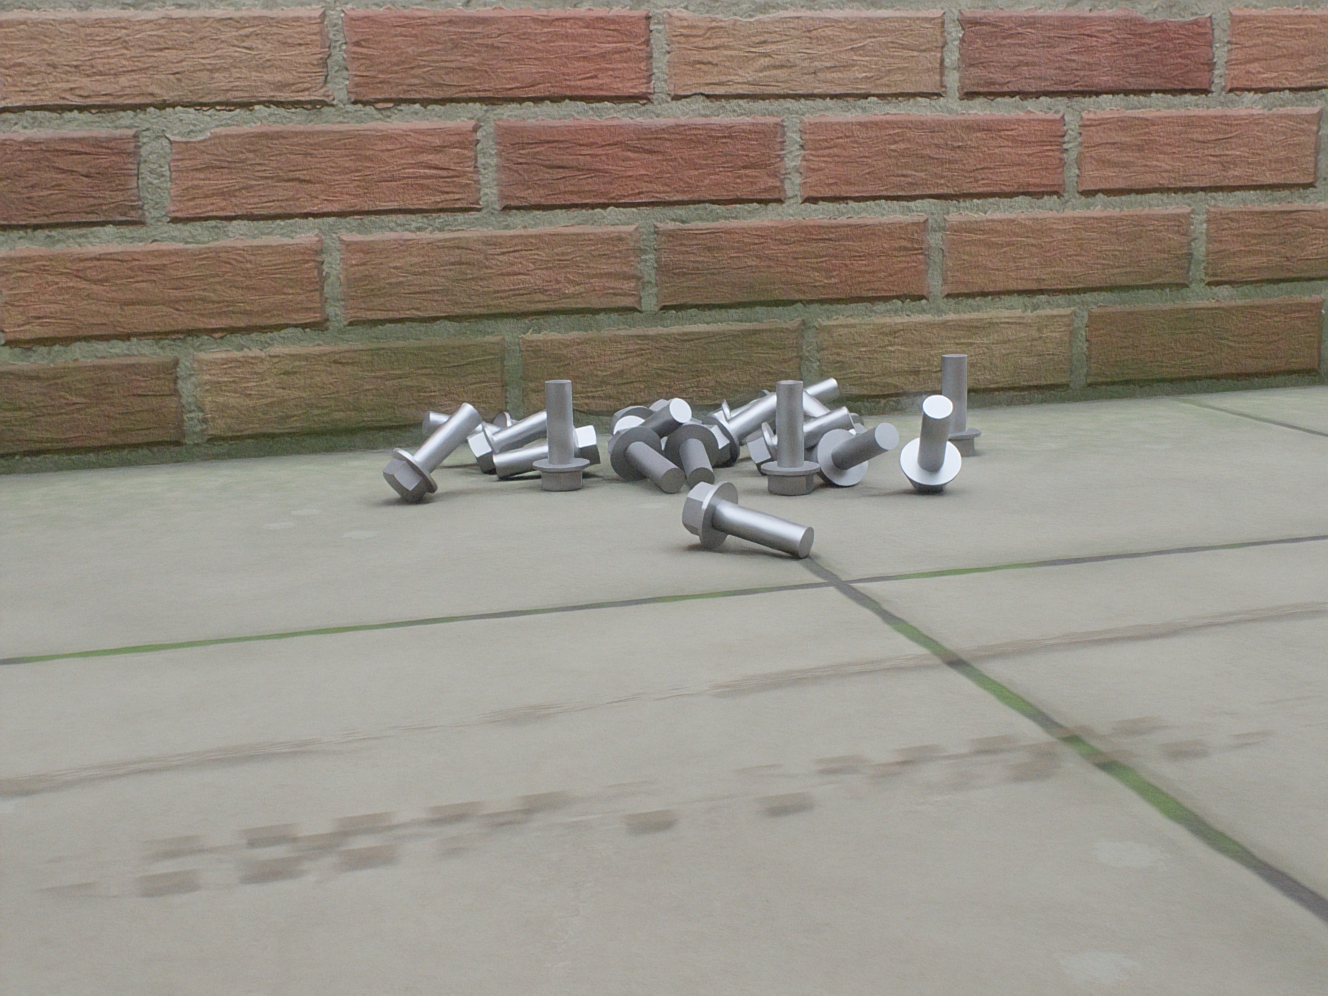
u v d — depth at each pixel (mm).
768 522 798
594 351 1170
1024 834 466
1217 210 1275
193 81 1067
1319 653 626
